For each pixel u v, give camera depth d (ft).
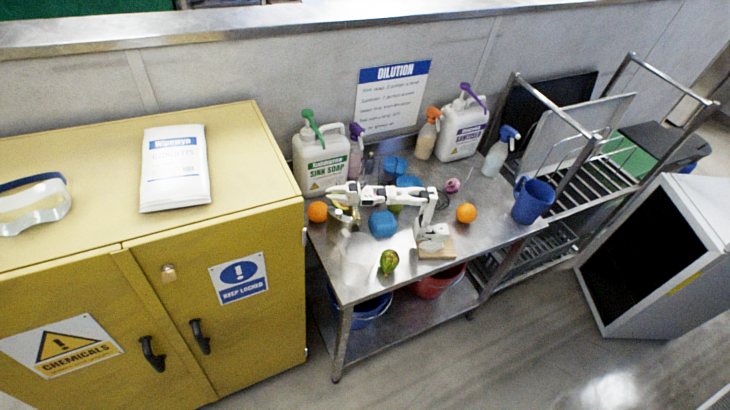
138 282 2.904
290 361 5.544
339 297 3.957
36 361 3.048
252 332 4.366
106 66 3.184
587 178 7.635
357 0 4.158
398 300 6.456
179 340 3.755
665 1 5.988
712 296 6.029
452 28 4.511
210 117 3.632
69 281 2.619
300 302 4.365
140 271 2.829
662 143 7.924
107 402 4.032
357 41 4.071
